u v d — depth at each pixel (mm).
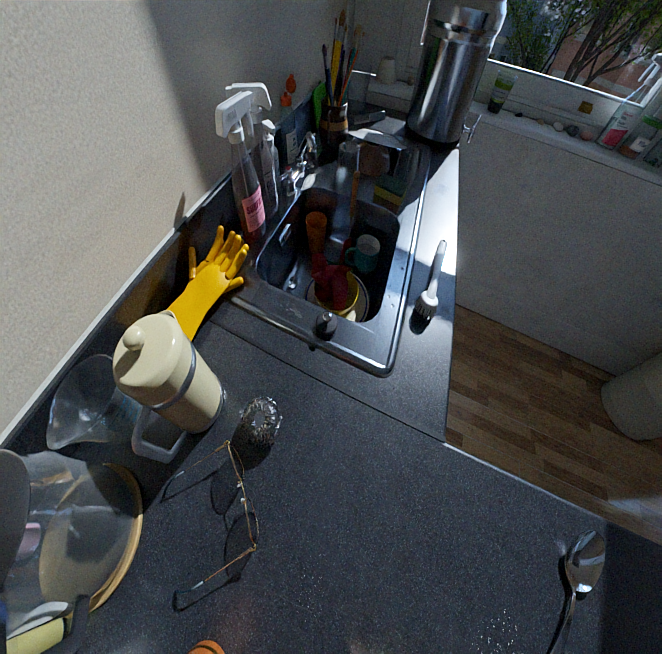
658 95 744
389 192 690
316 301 719
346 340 481
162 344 275
